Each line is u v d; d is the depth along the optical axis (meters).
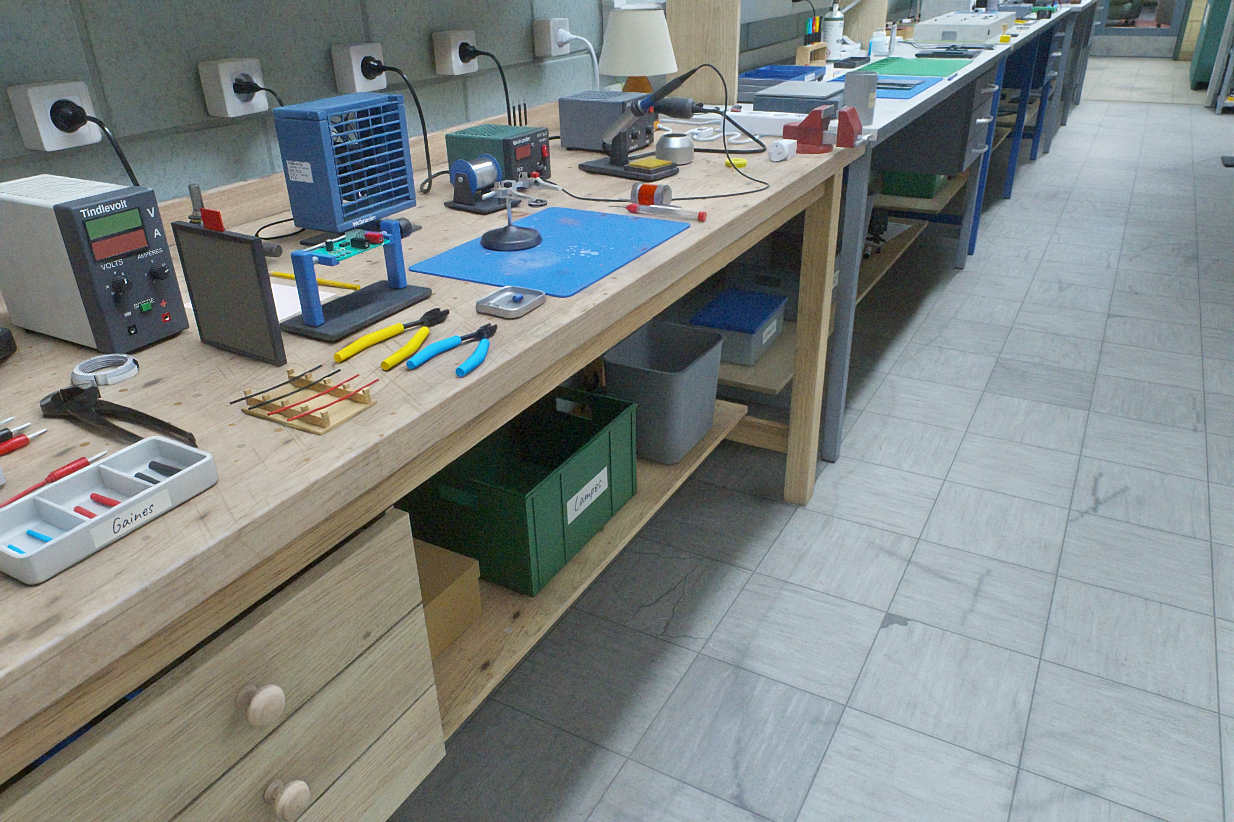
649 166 1.565
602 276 1.106
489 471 1.940
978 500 2.259
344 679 0.822
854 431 2.598
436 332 0.961
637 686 1.716
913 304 3.506
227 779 0.721
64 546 0.591
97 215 0.863
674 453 2.014
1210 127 6.607
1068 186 5.130
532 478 1.982
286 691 0.759
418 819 1.463
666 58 1.929
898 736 1.591
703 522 2.204
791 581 1.989
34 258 0.911
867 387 2.856
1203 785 1.482
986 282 3.712
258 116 1.397
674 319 2.941
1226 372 2.884
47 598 0.571
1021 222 4.495
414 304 1.041
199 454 0.687
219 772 0.711
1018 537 2.114
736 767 1.540
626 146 1.627
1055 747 1.560
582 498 1.707
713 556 2.079
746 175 1.548
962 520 2.182
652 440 2.014
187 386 0.854
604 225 1.313
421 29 1.660
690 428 2.042
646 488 1.944
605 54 1.940
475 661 1.479
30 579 0.578
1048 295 3.556
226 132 1.350
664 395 1.936
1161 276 3.720
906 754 1.555
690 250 1.229
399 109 1.260
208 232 0.863
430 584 1.479
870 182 4.547
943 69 2.847
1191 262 3.871
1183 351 3.039
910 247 4.171
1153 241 4.154
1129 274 3.753
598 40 2.194
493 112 1.895
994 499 2.261
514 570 1.616
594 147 1.804
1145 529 2.129
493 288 1.084
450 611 1.498
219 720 0.700
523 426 2.009
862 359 3.051
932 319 3.360
